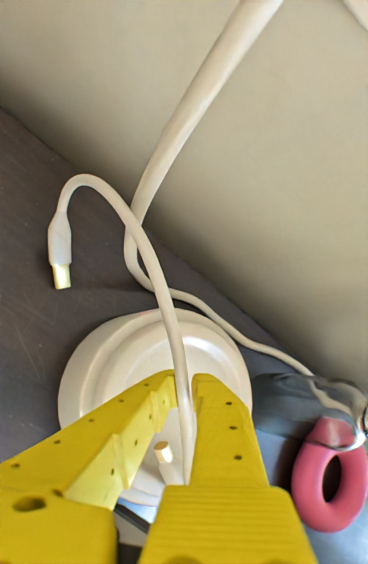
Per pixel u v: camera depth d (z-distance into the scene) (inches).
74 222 8.06
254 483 2.57
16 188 7.54
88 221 8.23
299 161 6.84
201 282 9.52
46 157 7.94
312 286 9.91
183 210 9.88
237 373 7.42
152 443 6.50
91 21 6.42
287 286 10.50
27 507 2.03
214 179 8.33
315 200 7.42
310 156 6.63
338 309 10.21
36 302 7.45
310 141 6.38
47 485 2.61
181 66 6.36
